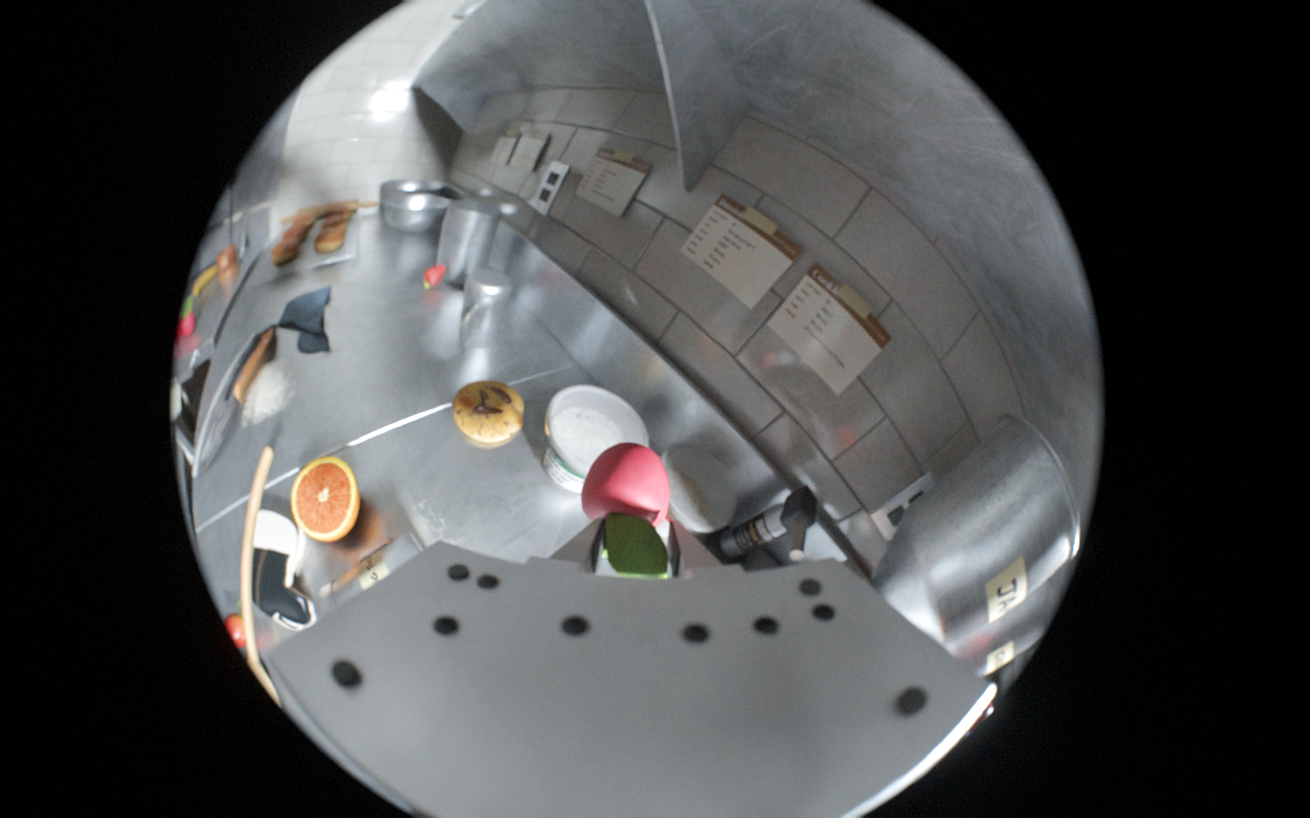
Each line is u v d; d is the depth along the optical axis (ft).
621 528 0.413
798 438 1.041
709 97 0.480
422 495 0.650
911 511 0.500
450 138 1.630
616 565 0.365
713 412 1.147
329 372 0.605
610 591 0.173
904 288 0.591
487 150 1.521
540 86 0.981
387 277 1.094
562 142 1.133
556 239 1.428
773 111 0.517
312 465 0.356
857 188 0.544
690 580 0.189
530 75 0.769
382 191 1.258
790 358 0.966
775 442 1.110
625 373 1.350
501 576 0.171
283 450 0.331
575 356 1.515
